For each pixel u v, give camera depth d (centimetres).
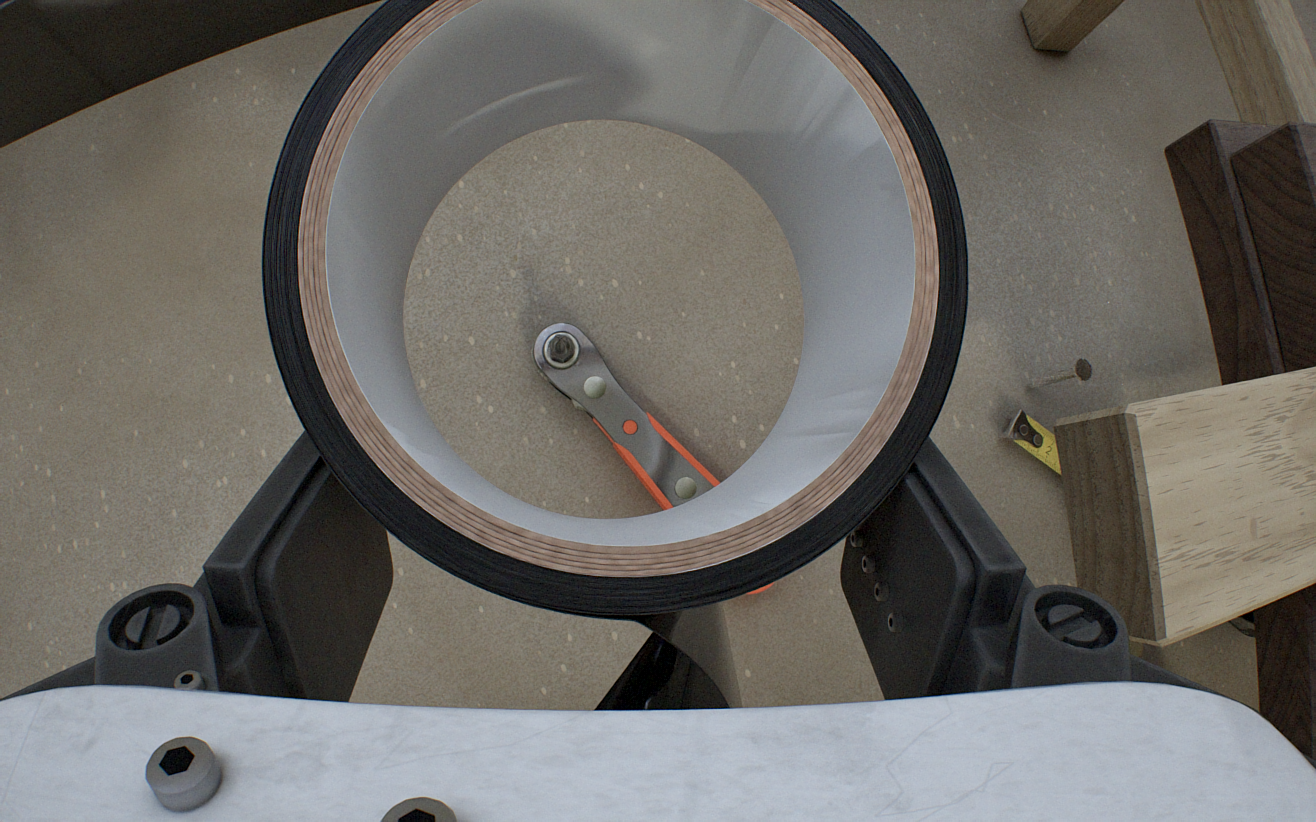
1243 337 15.8
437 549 8.4
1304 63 19.1
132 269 25.3
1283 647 15.1
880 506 10.3
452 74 10.1
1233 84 21.2
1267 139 14.0
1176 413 9.5
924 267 9.6
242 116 26.6
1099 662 6.5
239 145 26.4
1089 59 32.4
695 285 28.1
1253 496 9.5
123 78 42.0
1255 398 9.8
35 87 38.2
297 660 7.7
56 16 33.9
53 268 24.8
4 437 23.7
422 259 26.9
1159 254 31.4
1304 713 14.3
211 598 7.5
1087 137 31.6
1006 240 30.2
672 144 28.7
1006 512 28.7
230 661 6.7
